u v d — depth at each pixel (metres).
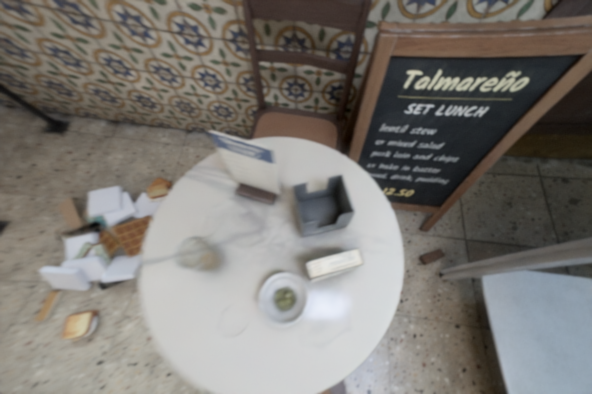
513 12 0.889
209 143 1.581
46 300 1.247
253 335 0.540
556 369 0.980
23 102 1.435
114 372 1.162
